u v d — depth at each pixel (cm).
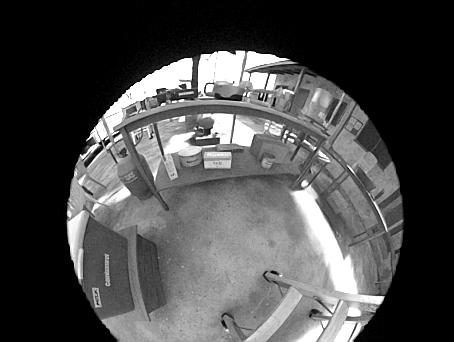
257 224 87.1
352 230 108.5
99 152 144.1
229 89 24.7
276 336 45.0
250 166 81.6
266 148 76.4
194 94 26.3
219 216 85.4
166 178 64.1
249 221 87.3
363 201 121.4
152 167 105.0
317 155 77.5
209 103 25.2
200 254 69.6
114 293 17.3
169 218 77.9
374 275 72.2
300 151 203.3
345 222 112.3
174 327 40.8
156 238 68.5
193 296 55.3
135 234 40.8
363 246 98.4
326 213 110.3
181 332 40.0
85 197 30.2
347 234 101.7
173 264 62.8
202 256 69.2
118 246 29.7
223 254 72.1
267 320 32.2
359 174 63.1
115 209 70.4
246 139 172.2
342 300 17.7
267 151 79.4
